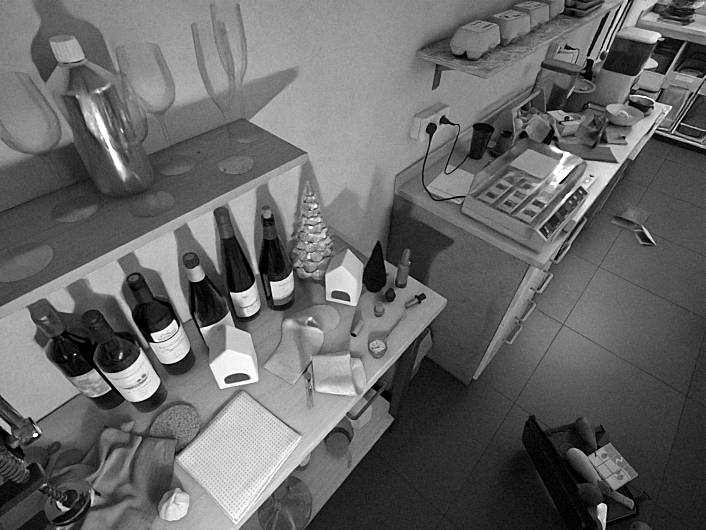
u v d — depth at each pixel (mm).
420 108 1367
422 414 1771
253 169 694
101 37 578
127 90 640
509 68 1783
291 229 1154
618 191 3085
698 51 3643
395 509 1505
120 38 597
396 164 1435
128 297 841
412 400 1816
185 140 756
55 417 827
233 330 835
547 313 2203
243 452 786
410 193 1474
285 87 879
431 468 1613
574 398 1851
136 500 718
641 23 3349
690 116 3488
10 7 492
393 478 1581
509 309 1440
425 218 1485
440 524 1476
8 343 698
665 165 3392
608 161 1684
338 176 1200
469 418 1766
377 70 1090
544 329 2125
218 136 771
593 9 1559
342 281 999
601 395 1867
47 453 773
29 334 718
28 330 713
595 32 2558
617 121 1896
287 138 961
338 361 925
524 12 1295
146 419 831
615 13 2515
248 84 804
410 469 1607
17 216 583
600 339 2092
